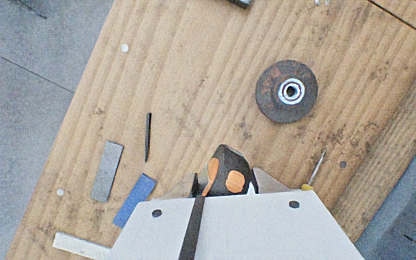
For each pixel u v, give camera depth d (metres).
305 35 0.496
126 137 0.525
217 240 0.112
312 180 0.533
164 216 0.135
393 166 0.462
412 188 0.434
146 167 0.538
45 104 1.386
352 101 0.522
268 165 0.544
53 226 0.557
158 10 0.481
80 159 0.531
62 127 0.518
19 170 1.450
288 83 0.457
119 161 0.534
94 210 0.553
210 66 0.503
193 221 0.119
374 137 0.538
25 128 1.407
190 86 0.509
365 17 0.493
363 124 0.532
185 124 0.523
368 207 0.471
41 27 1.313
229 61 0.502
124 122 0.519
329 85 0.515
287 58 0.503
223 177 0.192
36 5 1.293
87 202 0.549
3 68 1.346
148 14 0.482
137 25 0.485
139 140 0.527
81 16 1.308
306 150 0.539
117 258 0.107
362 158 0.546
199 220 0.120
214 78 0.507
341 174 0.551
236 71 0.506
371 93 0.520
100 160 0.533
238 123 0.525
